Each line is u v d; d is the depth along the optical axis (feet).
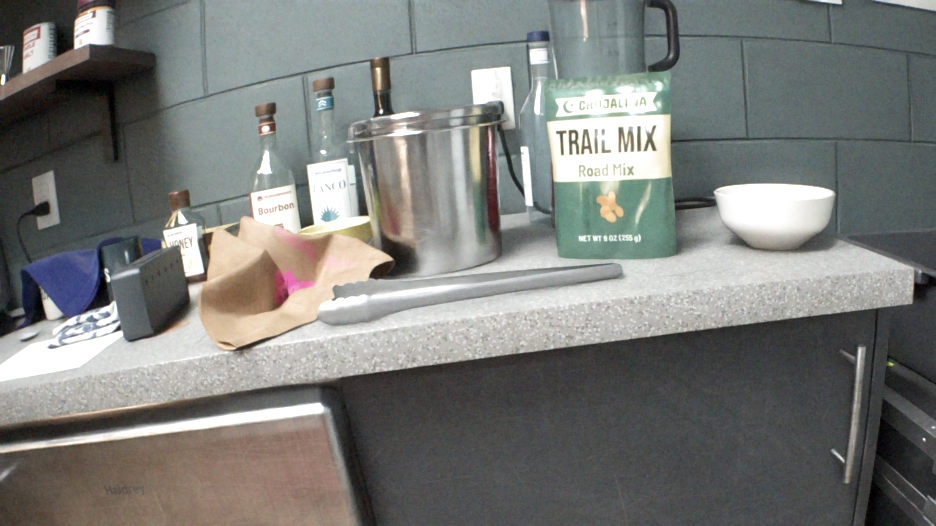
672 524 2.411
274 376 1.806
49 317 2.557
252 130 3.296
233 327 1.880
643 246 2.384
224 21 3.015
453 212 2.351
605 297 1.953
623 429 2.232
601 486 2.293
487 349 1.909
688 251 2.485
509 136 3.631
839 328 2.266
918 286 2.724
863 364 2.170
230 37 3.062
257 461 1.882
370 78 3.351
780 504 2.485
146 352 1.830
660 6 2.690
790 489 2.469
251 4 3.021
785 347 2.247
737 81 3.752
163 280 2.160
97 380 1.674
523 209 3.794
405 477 2.141
